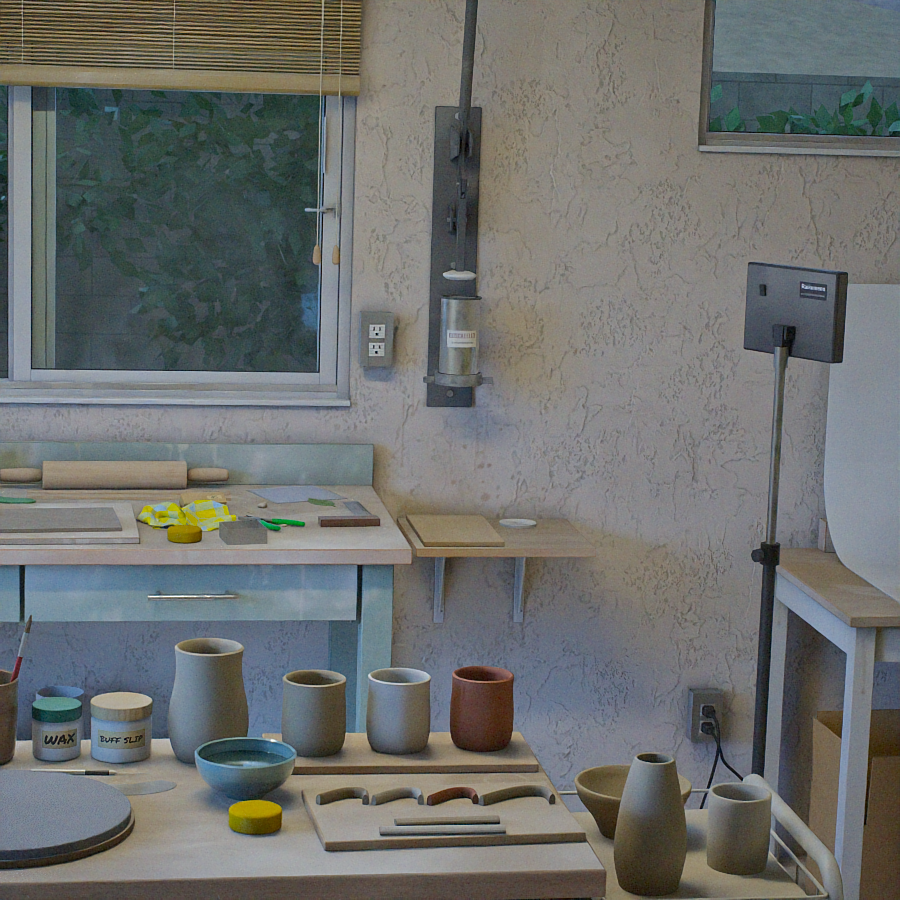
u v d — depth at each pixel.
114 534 4.193
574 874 2.602
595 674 5.043
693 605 5.051
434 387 4.873
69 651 4.856
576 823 2.730
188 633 4.888
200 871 2.559
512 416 4.916
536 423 4.927
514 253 4.857
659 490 4.995
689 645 5.065
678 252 4.911
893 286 4.946
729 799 2.989
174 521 4.323
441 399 4.879
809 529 5.063
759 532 5.046
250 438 4.838
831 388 4.964
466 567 4.957
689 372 4.960
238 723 2.953
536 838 2.689
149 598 4.136
